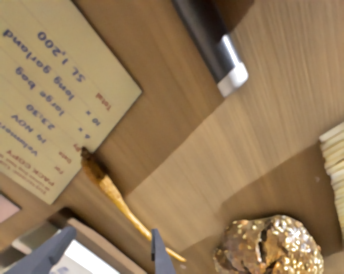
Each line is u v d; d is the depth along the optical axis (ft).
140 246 0.641
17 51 0.336
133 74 0.359
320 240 0.615
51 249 0.293
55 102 0.382
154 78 0.362
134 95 0.374
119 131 0.420
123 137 0.428
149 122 0.409
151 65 0.350
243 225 0.534
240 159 0.456
